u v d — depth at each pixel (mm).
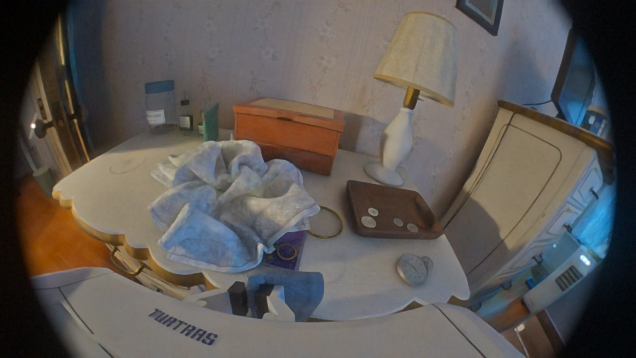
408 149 352
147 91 322
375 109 503
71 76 292
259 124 323
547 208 231
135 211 179
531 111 278
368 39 391
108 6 213
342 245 226
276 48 411
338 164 425
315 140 329
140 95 442
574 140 156
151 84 315
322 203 293
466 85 426
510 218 359
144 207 191
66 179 154
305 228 228
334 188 337
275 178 288
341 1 333
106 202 167
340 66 440
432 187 655
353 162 452
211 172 223
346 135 552
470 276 460
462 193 612
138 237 151
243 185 228
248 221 222
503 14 250
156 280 265
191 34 360
